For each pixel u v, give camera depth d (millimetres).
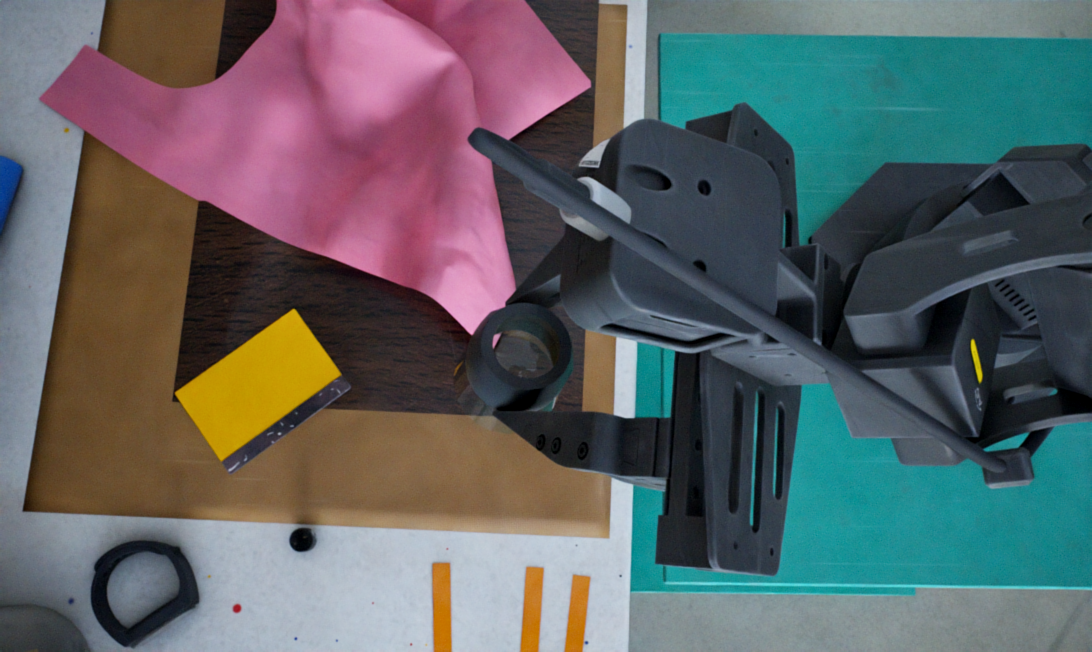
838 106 753
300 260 685
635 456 305
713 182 226
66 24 725
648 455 302
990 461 252
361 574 639
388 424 661
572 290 223
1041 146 575
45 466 654
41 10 727
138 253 686
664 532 293
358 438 658
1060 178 551
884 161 743
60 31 724
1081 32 1714
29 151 703
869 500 688
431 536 645
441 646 629
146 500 649
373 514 647
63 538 644
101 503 649
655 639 1491
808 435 698
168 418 661
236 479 652
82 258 685
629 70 718
